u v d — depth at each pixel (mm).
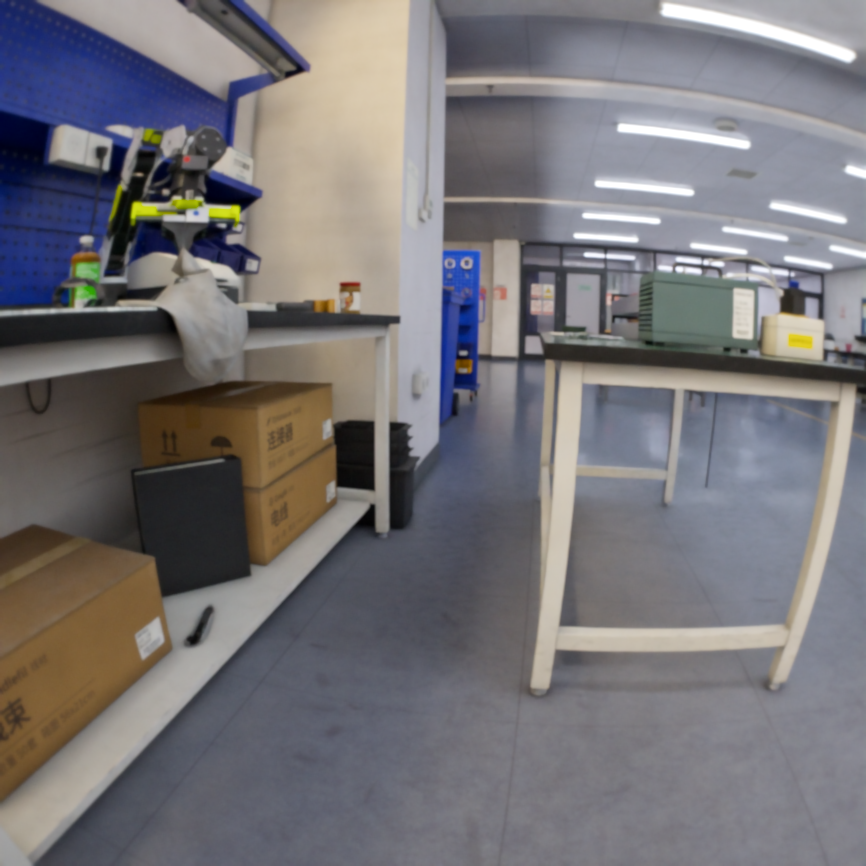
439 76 2599
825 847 475
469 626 1365
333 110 2013
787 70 2363
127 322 568
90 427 1373
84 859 479
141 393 1610
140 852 539
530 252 13277
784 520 2039
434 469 2910
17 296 1003
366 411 2219
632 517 2175
